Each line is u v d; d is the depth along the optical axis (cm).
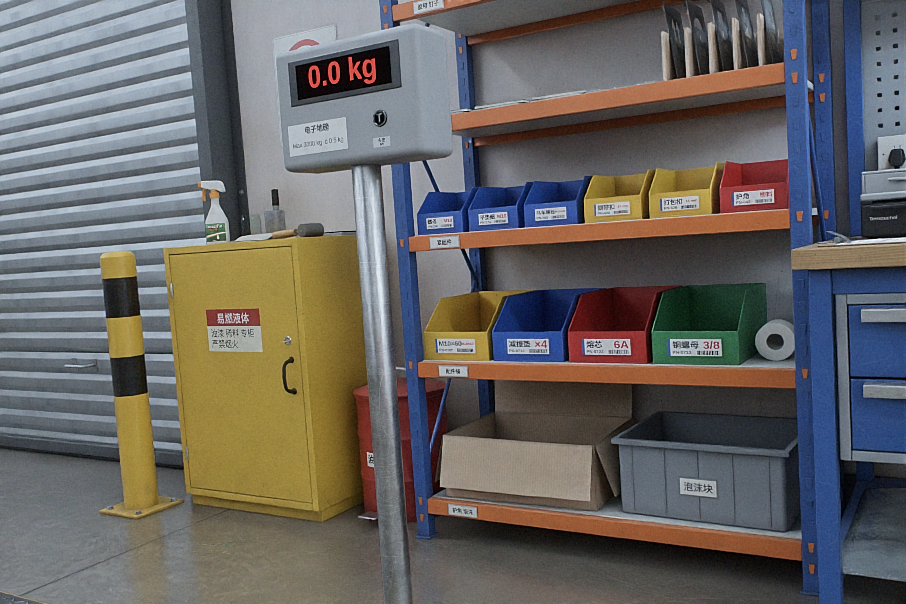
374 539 252.5
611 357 219.1
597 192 226.1
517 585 212.3
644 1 243.3
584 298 234.2
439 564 229.6
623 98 206.9
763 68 189.9
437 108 120.2
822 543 167.2
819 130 222.6
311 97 126.1
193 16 322.3
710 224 199.3
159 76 344.4
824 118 221.6
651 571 215.3
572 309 231.6
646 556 225.3
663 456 216.6
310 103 126.4
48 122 383.5
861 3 217.0
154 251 352.0
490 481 238.0
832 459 164.6
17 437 408.3
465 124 229.8
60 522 290.3
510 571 221.5
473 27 262.3
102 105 363.0
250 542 257.2
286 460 274.2
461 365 238.3
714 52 204.8
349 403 283.3
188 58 334.3
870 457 162.1
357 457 286.5
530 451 233.9
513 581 215.0
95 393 380.3
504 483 236.0
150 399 361.8
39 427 404.1
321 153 126.4
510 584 213.2
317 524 269.8
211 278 283.1
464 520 264.0
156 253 351.5
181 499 304.5
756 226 194.1
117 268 289.3
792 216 189.7
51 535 276.9
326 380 273.4
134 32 348.9
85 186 372.9
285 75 128.4
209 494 294.3
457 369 238.8
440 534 252.9
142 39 346.8
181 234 344.8
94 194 369.7
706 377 203.5
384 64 118.9
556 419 266.7
